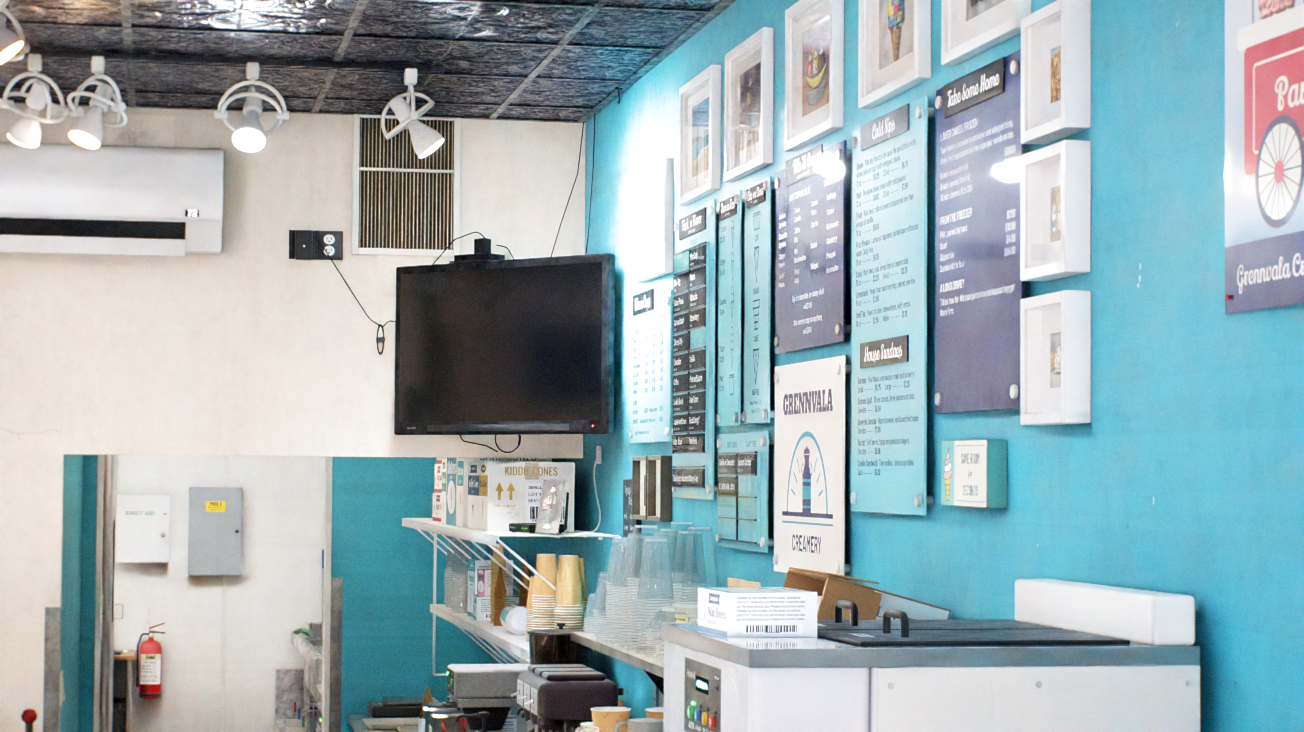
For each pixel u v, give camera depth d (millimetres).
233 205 8580
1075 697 3465
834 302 5444
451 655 11060
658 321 7356
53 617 8408
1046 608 3921
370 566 11007
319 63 7540
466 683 7664
